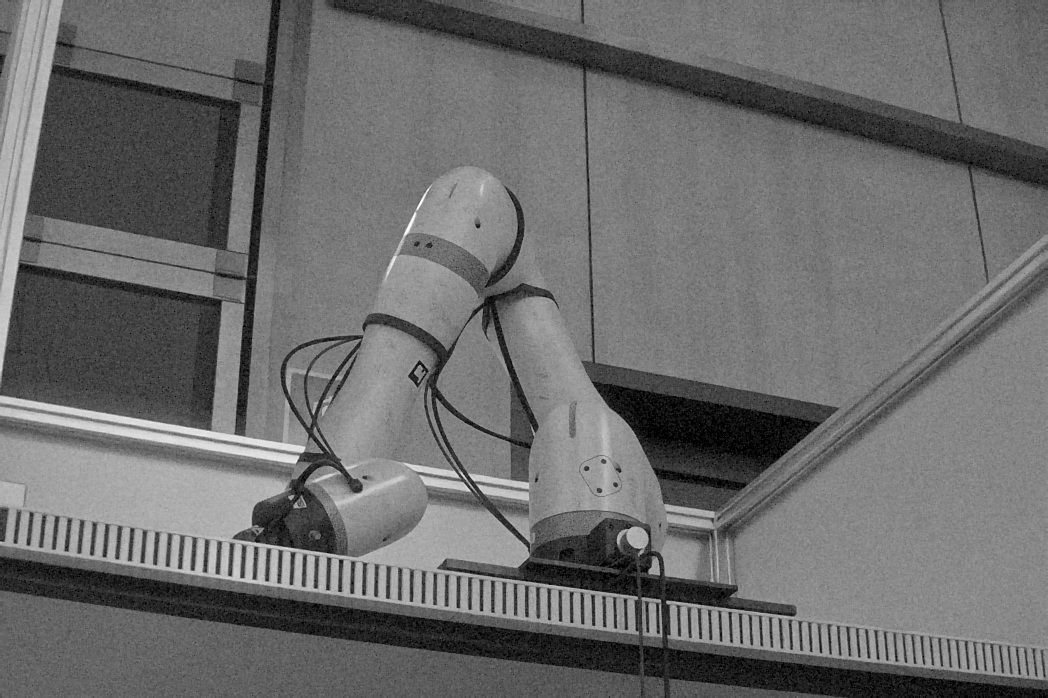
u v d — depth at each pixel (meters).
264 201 3.822
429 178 4.133
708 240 4.370
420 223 2.304
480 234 2.298
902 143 4.780
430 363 2.266
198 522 3.202
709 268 4.330
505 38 4.379
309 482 2.051
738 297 4.323
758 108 4.642
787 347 4.310
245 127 3.937
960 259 4.681
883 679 2.036
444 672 2.054
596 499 2.050
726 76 4.521
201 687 2.104
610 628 1.884
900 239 4.627
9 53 2.133
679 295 4.256
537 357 2.392
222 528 3.215
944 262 4.652
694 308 4.255
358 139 4.108
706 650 1.941
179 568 1.735
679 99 4.551
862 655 1.992
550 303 2.455
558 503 2.058
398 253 2.300
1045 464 2.655
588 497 2.051
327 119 4.100
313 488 2.034
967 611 2.777
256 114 3.965
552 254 4.168
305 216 3.956
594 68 4.489
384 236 4.012
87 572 1.734
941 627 2.837
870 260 4.550
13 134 1.914
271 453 3.279
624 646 1.928
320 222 3.964
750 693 2.142
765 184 4.529
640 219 4.318
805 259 4.464
